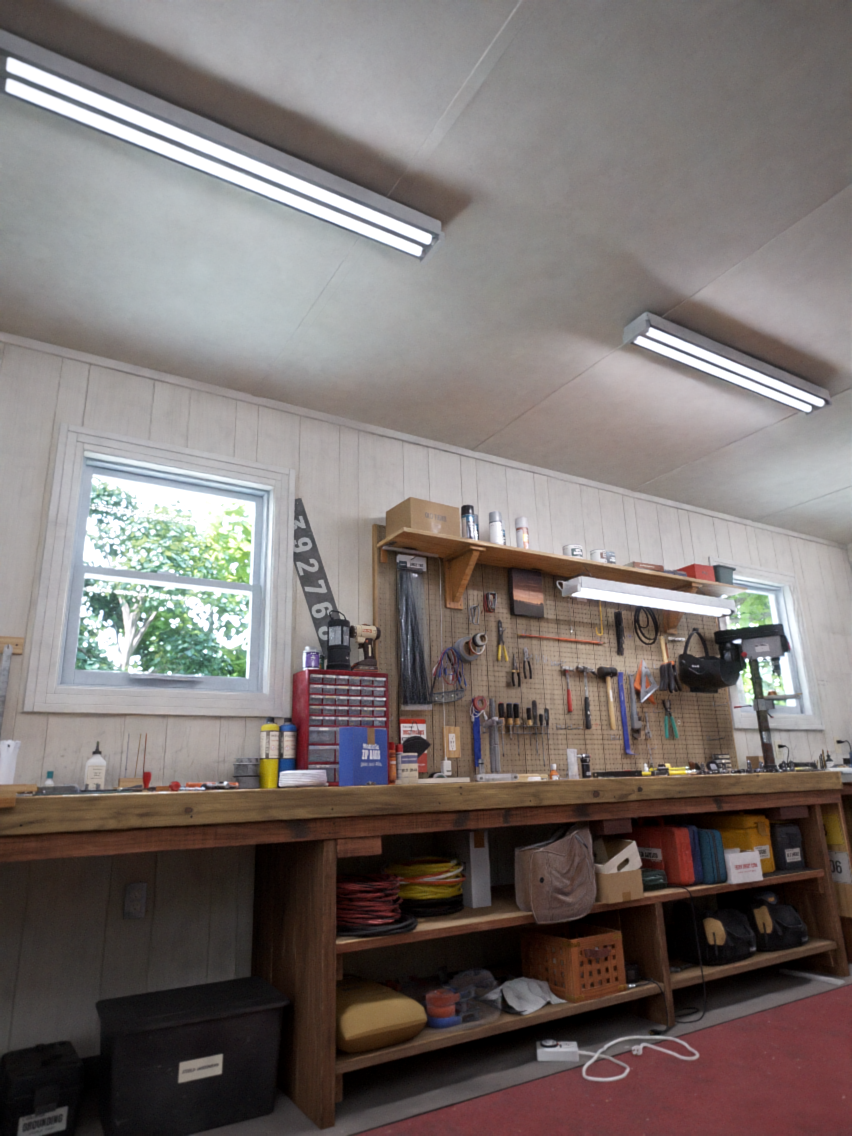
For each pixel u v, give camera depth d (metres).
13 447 2.681
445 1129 1.955
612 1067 2.338
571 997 2.548
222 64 1.761
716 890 3.026
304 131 1.948
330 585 3.222
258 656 3.034
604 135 1.987
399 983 2.856
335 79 1.806
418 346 2.925
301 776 2.519
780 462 4.128
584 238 2.365
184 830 1.991
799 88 1.867
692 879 3.010
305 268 2.464
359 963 2.854
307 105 1.873
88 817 1.864
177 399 3.072
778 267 2.528
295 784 2.508
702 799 3.091
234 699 2.857
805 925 3.295
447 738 3.291
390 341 2.886
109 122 1.820
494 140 1.992
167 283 2.517
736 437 3.803
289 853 2.421
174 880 2.585
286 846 2.452
